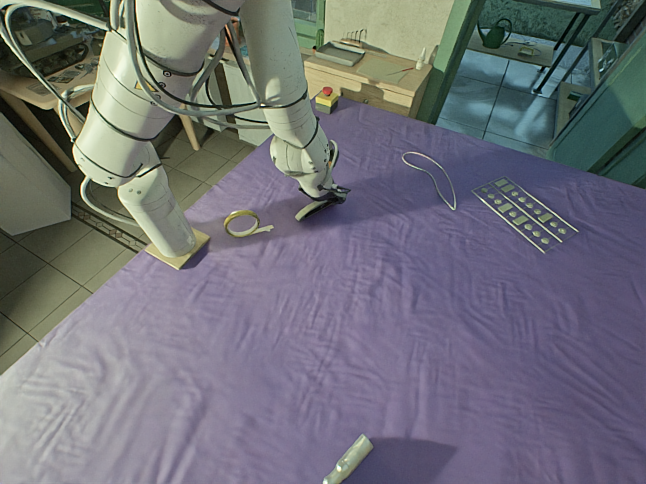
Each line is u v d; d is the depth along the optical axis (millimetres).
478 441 517
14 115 2494
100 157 436
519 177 950
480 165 980
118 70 307
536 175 959
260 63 338
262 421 523
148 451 492
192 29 262
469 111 2803
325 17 1398
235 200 844
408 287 695
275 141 485
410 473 487
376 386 564
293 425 522
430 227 809
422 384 569
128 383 552
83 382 551
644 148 1304
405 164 969
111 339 599
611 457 511
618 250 785
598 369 598
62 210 1781
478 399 557
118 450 492
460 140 1061
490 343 622
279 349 599
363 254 747
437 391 563
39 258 1672
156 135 419
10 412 519
